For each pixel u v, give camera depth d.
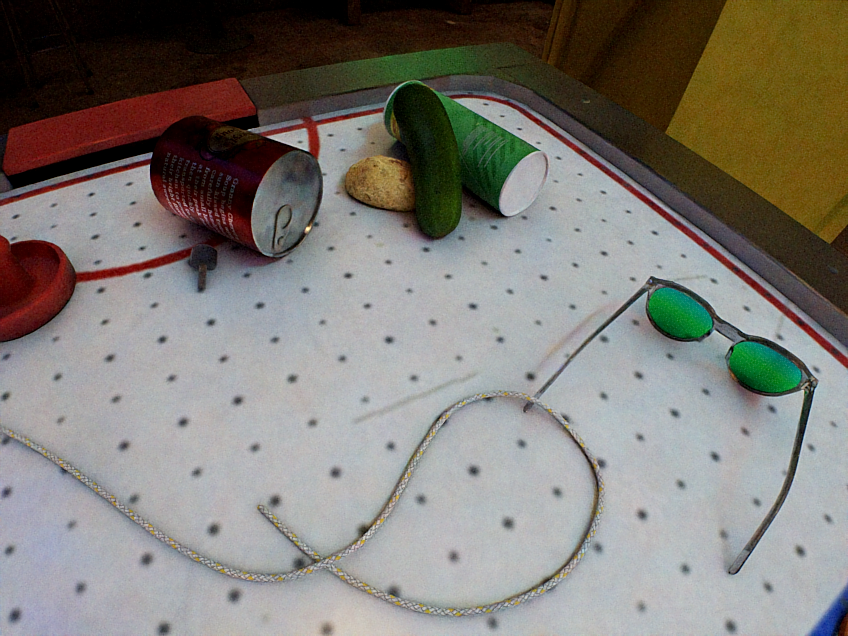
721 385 0.323
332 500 0.254
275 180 0.330
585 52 1.022
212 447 0.268
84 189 0.425
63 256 0.334
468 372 0.317
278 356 0.314
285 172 0.336
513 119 0.570
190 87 0.525
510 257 0.397
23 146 0.428
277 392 0.296
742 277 0.404
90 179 0.436
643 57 0.850
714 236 0.437
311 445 0.274
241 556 0.230
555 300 0.367
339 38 2.877
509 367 0.322
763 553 0.245
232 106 0.495
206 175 0.324
